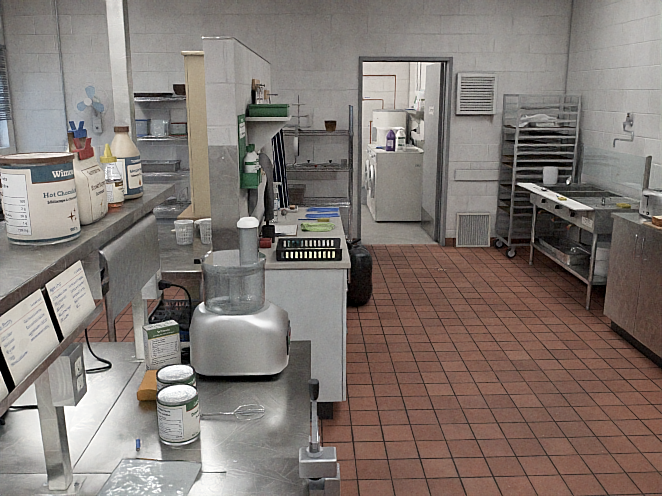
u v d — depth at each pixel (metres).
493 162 7.055
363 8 6.614
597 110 6.105
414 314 5.008
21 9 6.514
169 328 1.883
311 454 1.328
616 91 5.708
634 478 2.841
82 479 1.364
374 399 3.609
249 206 3.515
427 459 3.009
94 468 1.413
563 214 5.495
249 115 3.352
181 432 1.501
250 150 3.111
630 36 5.432
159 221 6.879
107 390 1.791
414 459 3.010
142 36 6.618
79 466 1.421
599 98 6.057
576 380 3.837
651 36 5.087
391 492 2.758
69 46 6.620
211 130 2.963
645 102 5.202
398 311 5.078
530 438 3.189
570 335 4.559
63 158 1.129
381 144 9.283
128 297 1.504
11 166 1.096
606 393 3.665
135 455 1.466
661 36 4.937
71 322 1.038
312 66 6.745
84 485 1.350
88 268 1.338
